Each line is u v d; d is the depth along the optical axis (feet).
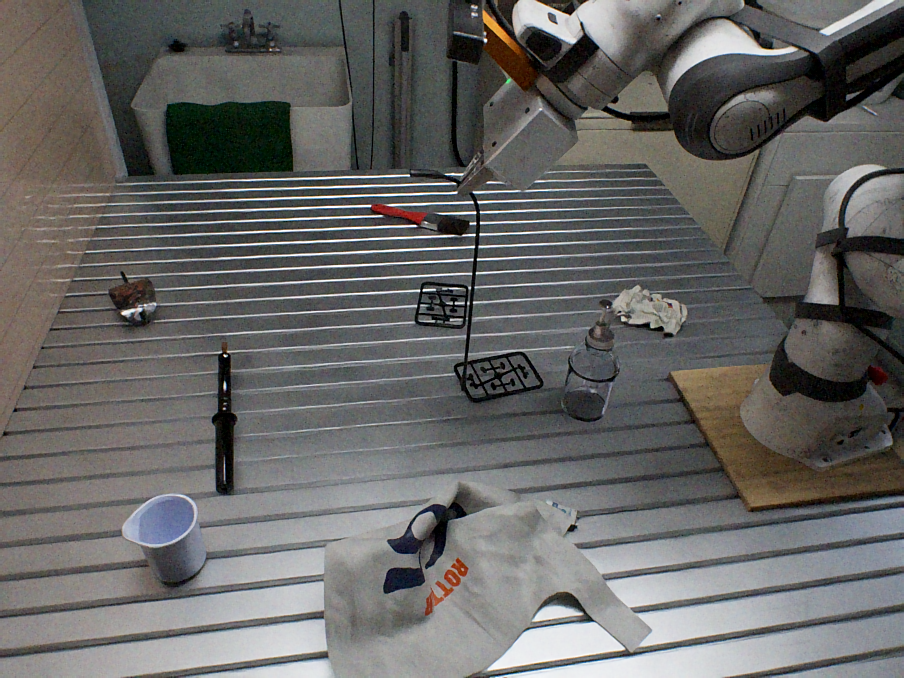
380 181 5.233
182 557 2.479
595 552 2.796
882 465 3.200
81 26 4.350
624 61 2.062
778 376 3.116
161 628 2.442
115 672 2.312
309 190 5.058
